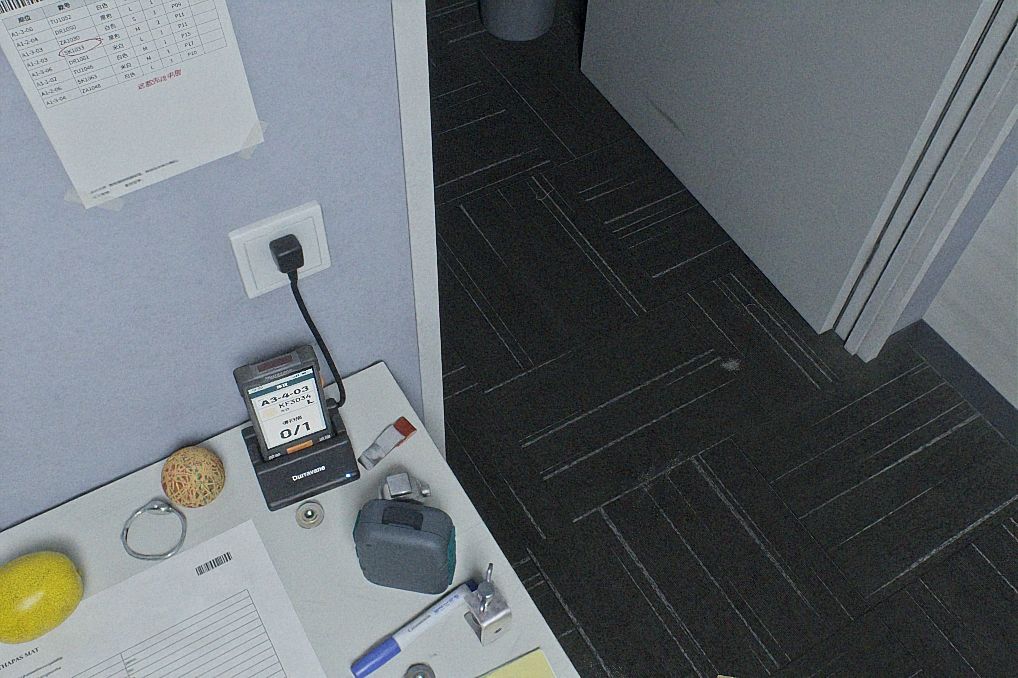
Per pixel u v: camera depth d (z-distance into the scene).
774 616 1.767
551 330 2.140
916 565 1.835
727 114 2.136
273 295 0.930
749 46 1.980
